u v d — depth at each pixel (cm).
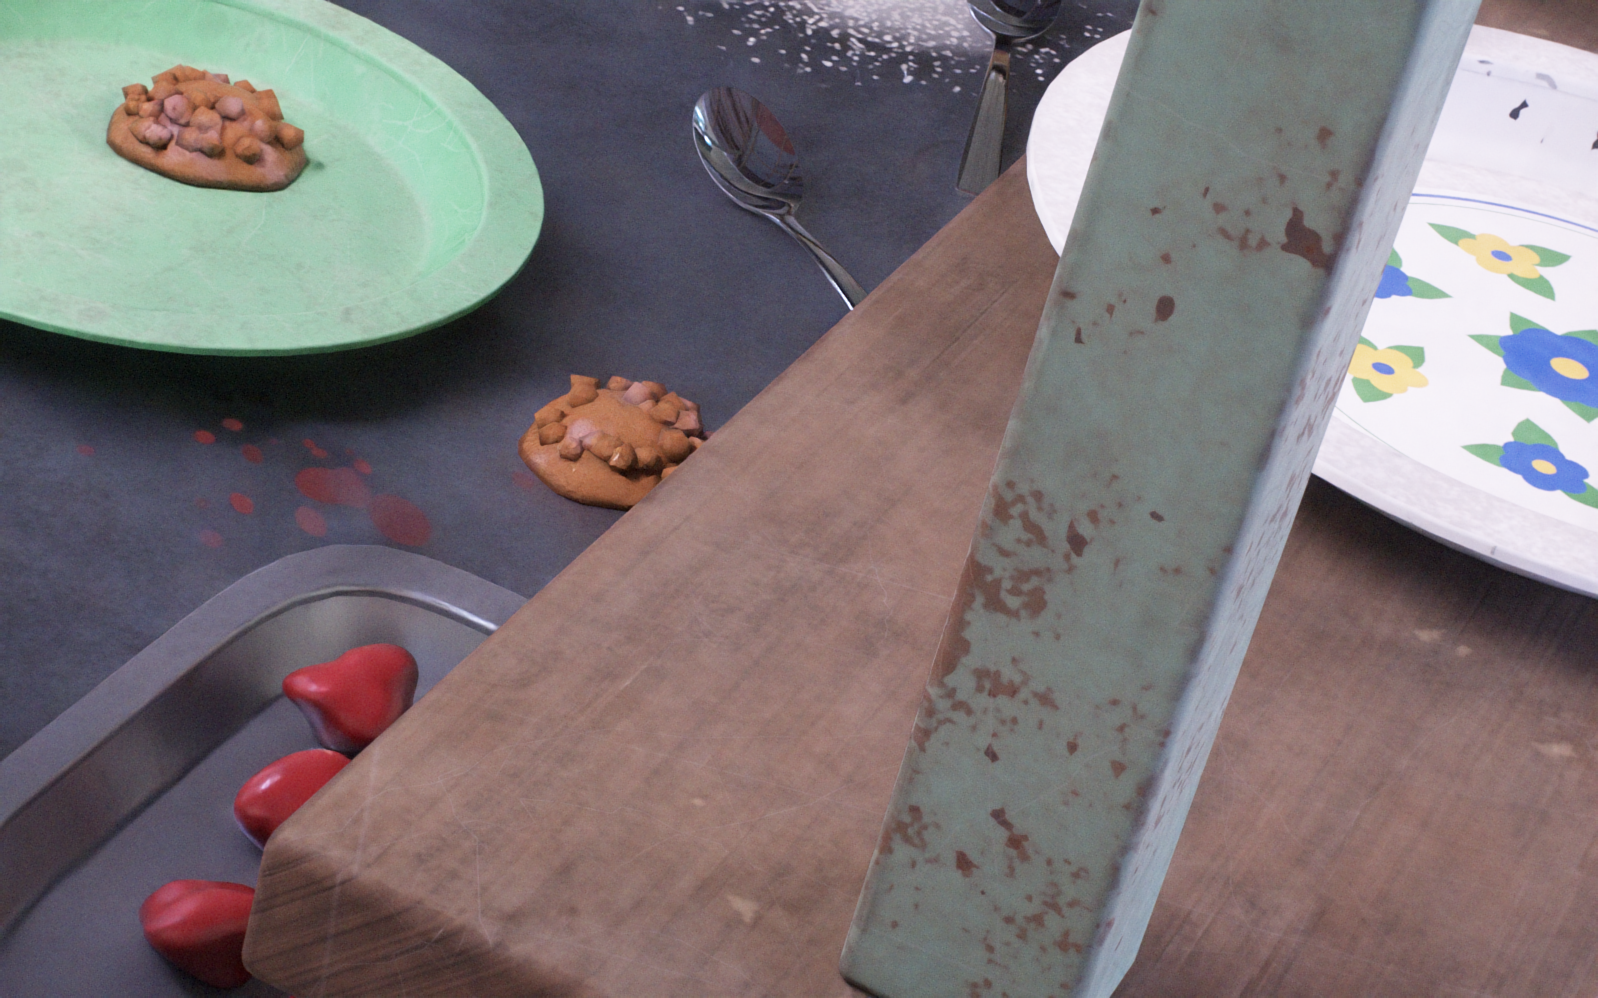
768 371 135.1
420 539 121.4
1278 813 72.6
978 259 88.1
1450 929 70.9
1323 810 73.1
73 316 122.5
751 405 80.5
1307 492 82.9
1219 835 71.6
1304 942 69.5
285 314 125.7
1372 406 86.0
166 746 108.1
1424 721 76.5
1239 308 57.6
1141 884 64.2
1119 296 58.3
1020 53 161.7
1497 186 97.2
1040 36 163.5
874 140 151.8
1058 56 162.3
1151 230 57.7
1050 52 162.4
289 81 143.0
